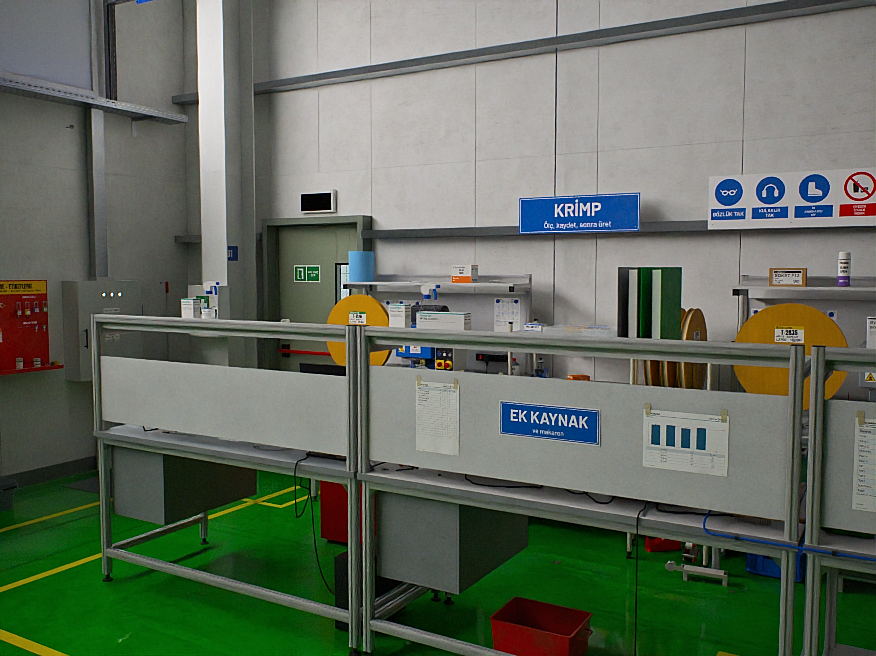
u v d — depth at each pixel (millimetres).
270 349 7351
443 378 3359
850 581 4587
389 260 6748
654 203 5596
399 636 3554
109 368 4447
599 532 5438
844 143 4980
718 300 5418
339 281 7101
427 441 3417
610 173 5742
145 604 4261
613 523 3020
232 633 3923
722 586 4513
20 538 5303
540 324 5492
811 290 5124
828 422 2626
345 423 3635
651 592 4428
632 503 3122
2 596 4363
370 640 3641
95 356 4474
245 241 7322
